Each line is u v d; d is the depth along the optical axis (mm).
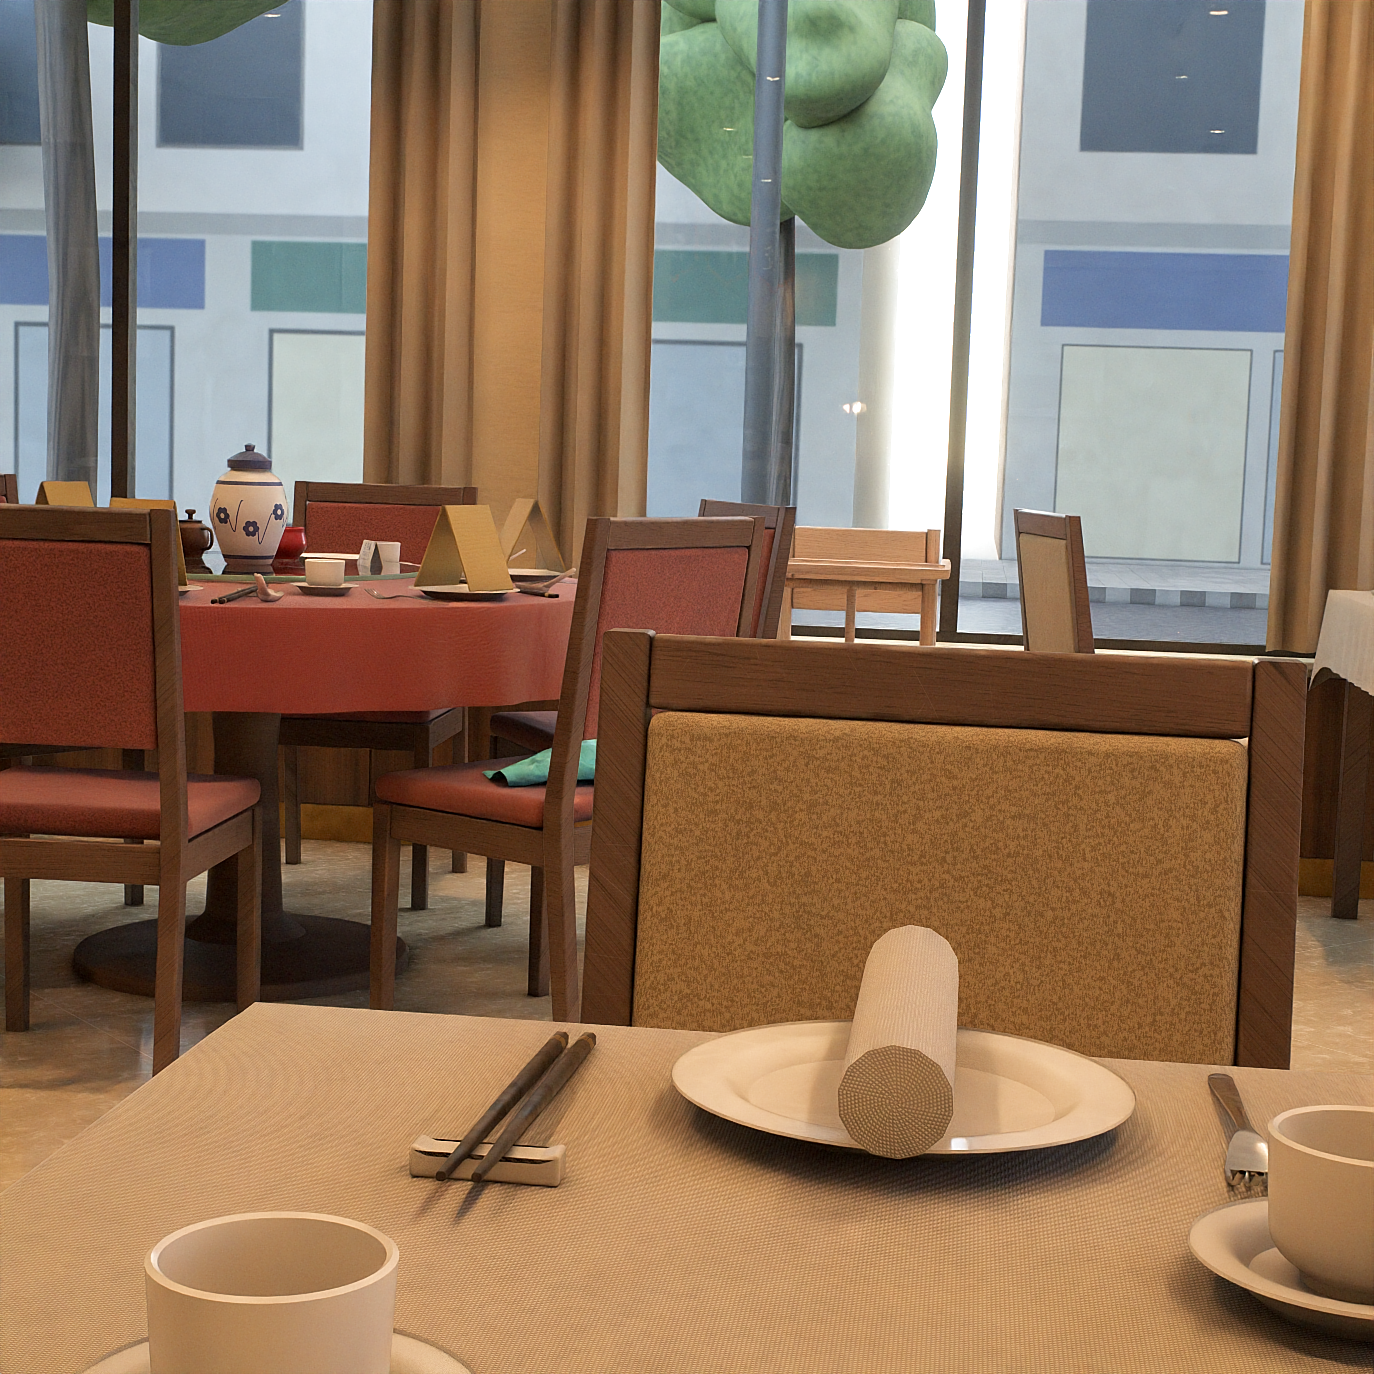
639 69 5430
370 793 5775
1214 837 1381
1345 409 5331
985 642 5626
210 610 3665
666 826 1431
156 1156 900
